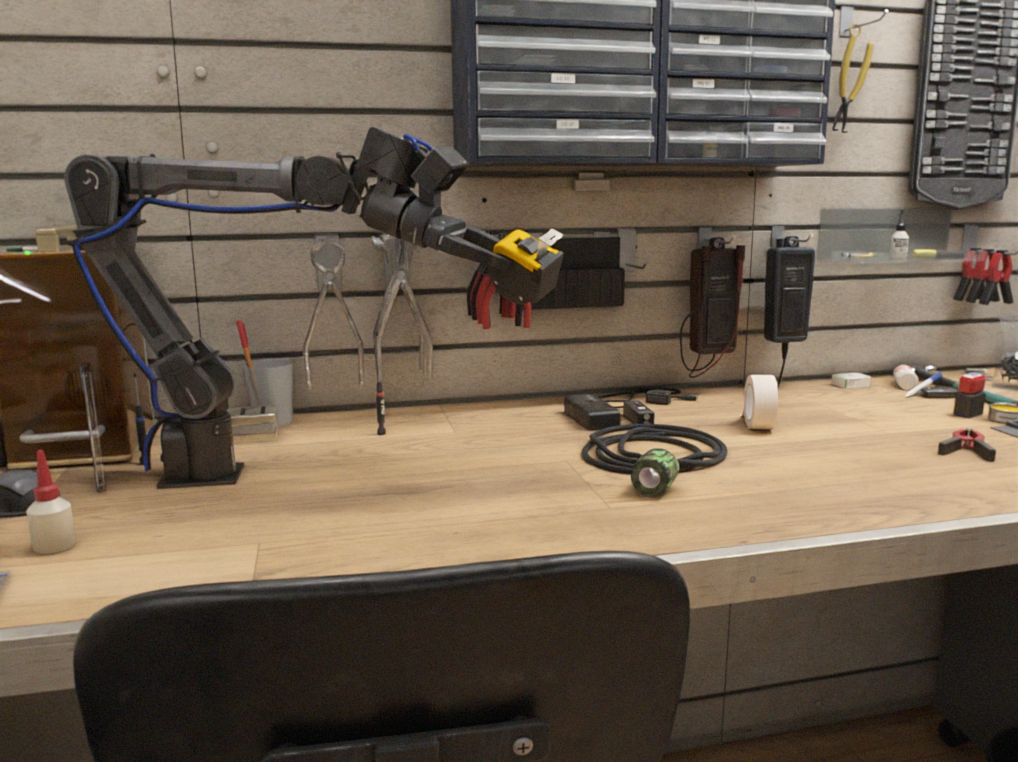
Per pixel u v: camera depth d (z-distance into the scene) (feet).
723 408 4.665
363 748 1.722
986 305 5.545
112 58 3.998
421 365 4.594
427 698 1.765
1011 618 5.095
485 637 1.750
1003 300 5.243
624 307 4.927
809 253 4.889
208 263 4.318
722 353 4.859
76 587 2.569
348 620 1.674
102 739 1.732
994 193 5.261
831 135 4.994
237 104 4.178
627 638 1.868
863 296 5.300
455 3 4.162
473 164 4.298
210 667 1.676
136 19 3.985
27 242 4.122
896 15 4.918
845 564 2.890
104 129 4.060
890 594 5.912
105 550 2.839
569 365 4.927
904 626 6.013
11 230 4.062
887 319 5.383
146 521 3.093
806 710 5.971
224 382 3.500
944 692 5.712
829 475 3.549
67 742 4.717
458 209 4.563
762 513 3.135
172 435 3.455
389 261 4.289
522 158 4.094
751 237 5.020
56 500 2.814
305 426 4.358
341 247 4.257
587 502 3.262
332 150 4.337
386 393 4.701
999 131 5.179
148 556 2.791
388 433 4.221
